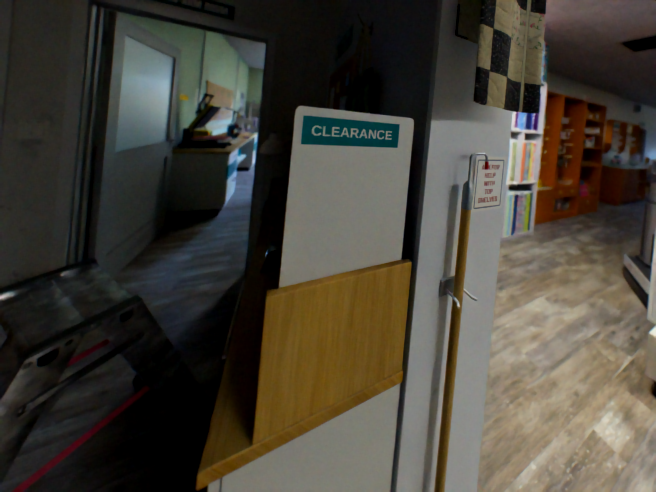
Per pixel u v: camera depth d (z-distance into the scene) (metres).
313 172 0.406
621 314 1.780
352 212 0.445
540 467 0.914
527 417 1.072
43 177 1.280
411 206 0.539
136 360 0.709
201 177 2.672
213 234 2.348
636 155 6.248
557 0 2.095
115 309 0.659
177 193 2.578
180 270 1.800
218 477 0.342
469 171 0.513
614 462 0.949
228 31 1.644
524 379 1.238
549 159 3.693
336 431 0.436
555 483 0.875
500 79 0.462
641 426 1.079
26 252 1.264
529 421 1.058
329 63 1.979
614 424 1.077
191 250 2.058
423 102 0.529
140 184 1.895
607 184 5.086
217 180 2.745
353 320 0.435
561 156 4.254
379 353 0.466
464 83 0.535
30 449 0.836
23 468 0.793
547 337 1.512
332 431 0.432
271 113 1.797
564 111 4.272
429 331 0.520
